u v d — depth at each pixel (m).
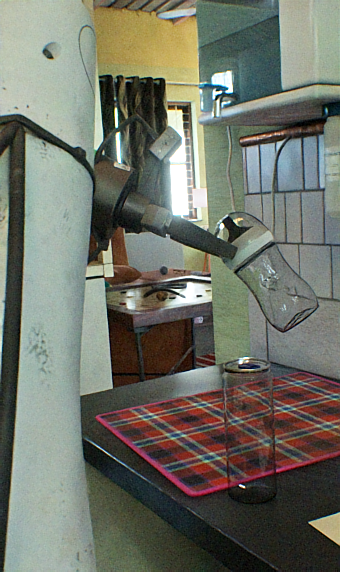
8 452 0.240
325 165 0.981
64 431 0.293
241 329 1.444
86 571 0.278
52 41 0.347
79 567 0.273
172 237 0.869
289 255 1.265
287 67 0.933
